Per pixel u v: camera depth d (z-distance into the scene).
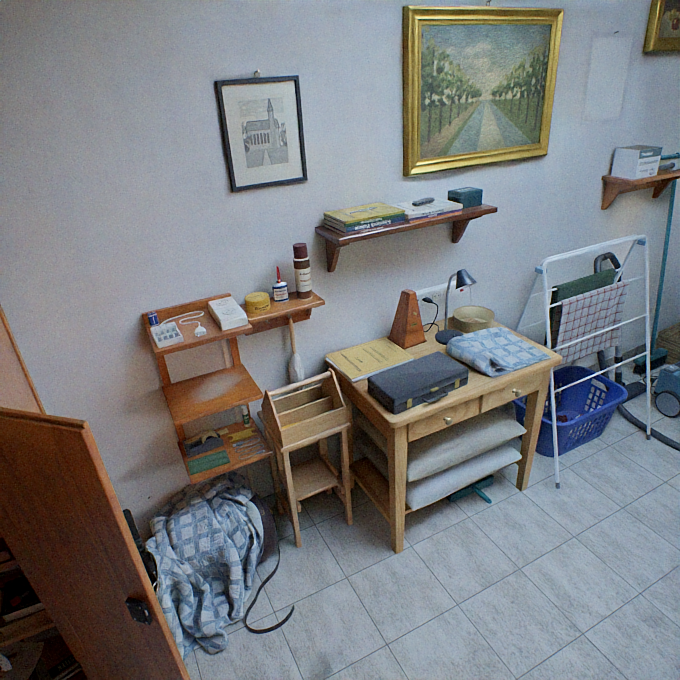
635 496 2.177
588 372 2.642
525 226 2.288
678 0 2.121
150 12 1.319
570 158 2.243
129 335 1.660
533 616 1.729
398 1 1.606
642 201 2.609
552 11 1.843
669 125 2.463
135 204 1.503
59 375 1.607
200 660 1.666
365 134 1.748
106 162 1.421
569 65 2.026
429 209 1.790
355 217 1.681
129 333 1.658
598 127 2.244
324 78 1.603
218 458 1.804
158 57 1.371
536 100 1.994
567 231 2.433
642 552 1.922
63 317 1.541
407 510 1.987
